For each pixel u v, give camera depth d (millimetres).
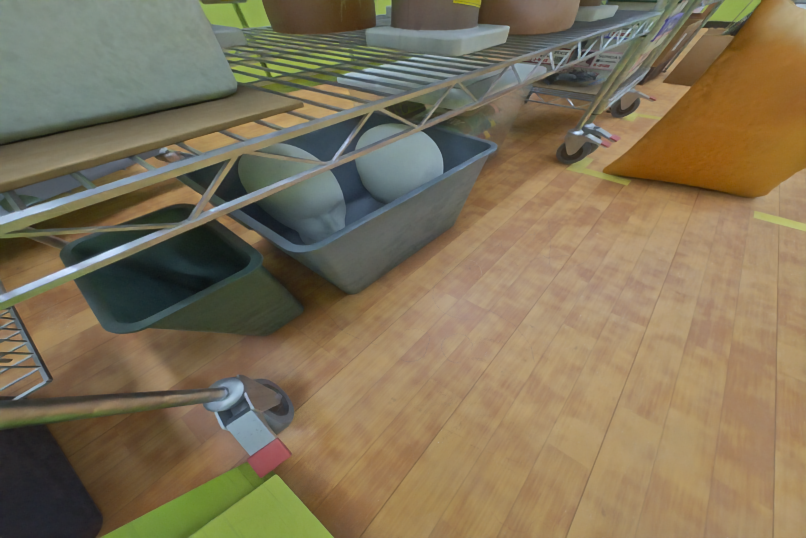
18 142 107
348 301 483
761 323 449
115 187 92
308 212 377
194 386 384
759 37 454
